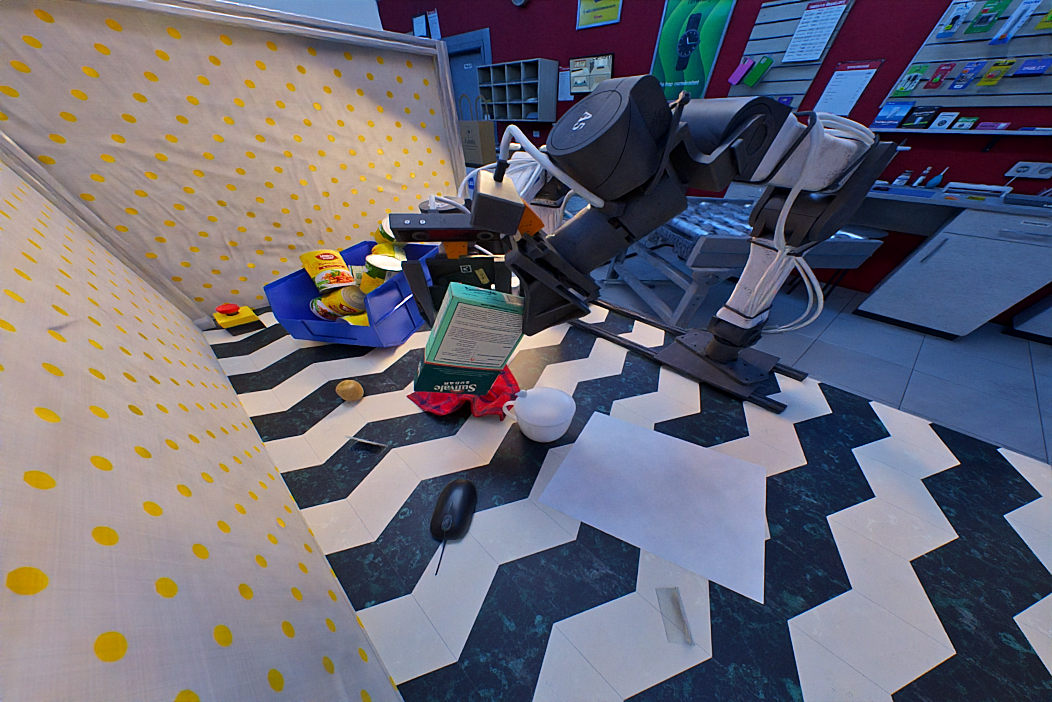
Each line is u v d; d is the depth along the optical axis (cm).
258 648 19.6
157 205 63.8
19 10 44.7
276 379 63.1
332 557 37.6
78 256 45.4
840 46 192.1
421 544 39.0
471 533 40.2
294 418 55.0
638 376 66.3
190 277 73.6
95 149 55.3
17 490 15.0
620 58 271.7
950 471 49.1
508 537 39.9
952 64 165.1
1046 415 144.2
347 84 71.2
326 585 32.6
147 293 61.3
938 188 195.7
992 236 158.5
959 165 188.0
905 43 176.9
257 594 23.1
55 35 47.3
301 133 71.1
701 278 142.0
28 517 14.5
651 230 26.2
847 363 173.4
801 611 34.3
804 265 41.0
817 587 36.2
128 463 22.4
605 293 239.9
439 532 38.4
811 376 163.5
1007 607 35.0
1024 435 134.1
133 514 19.4
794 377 66.2
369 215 90.6
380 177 86.6
